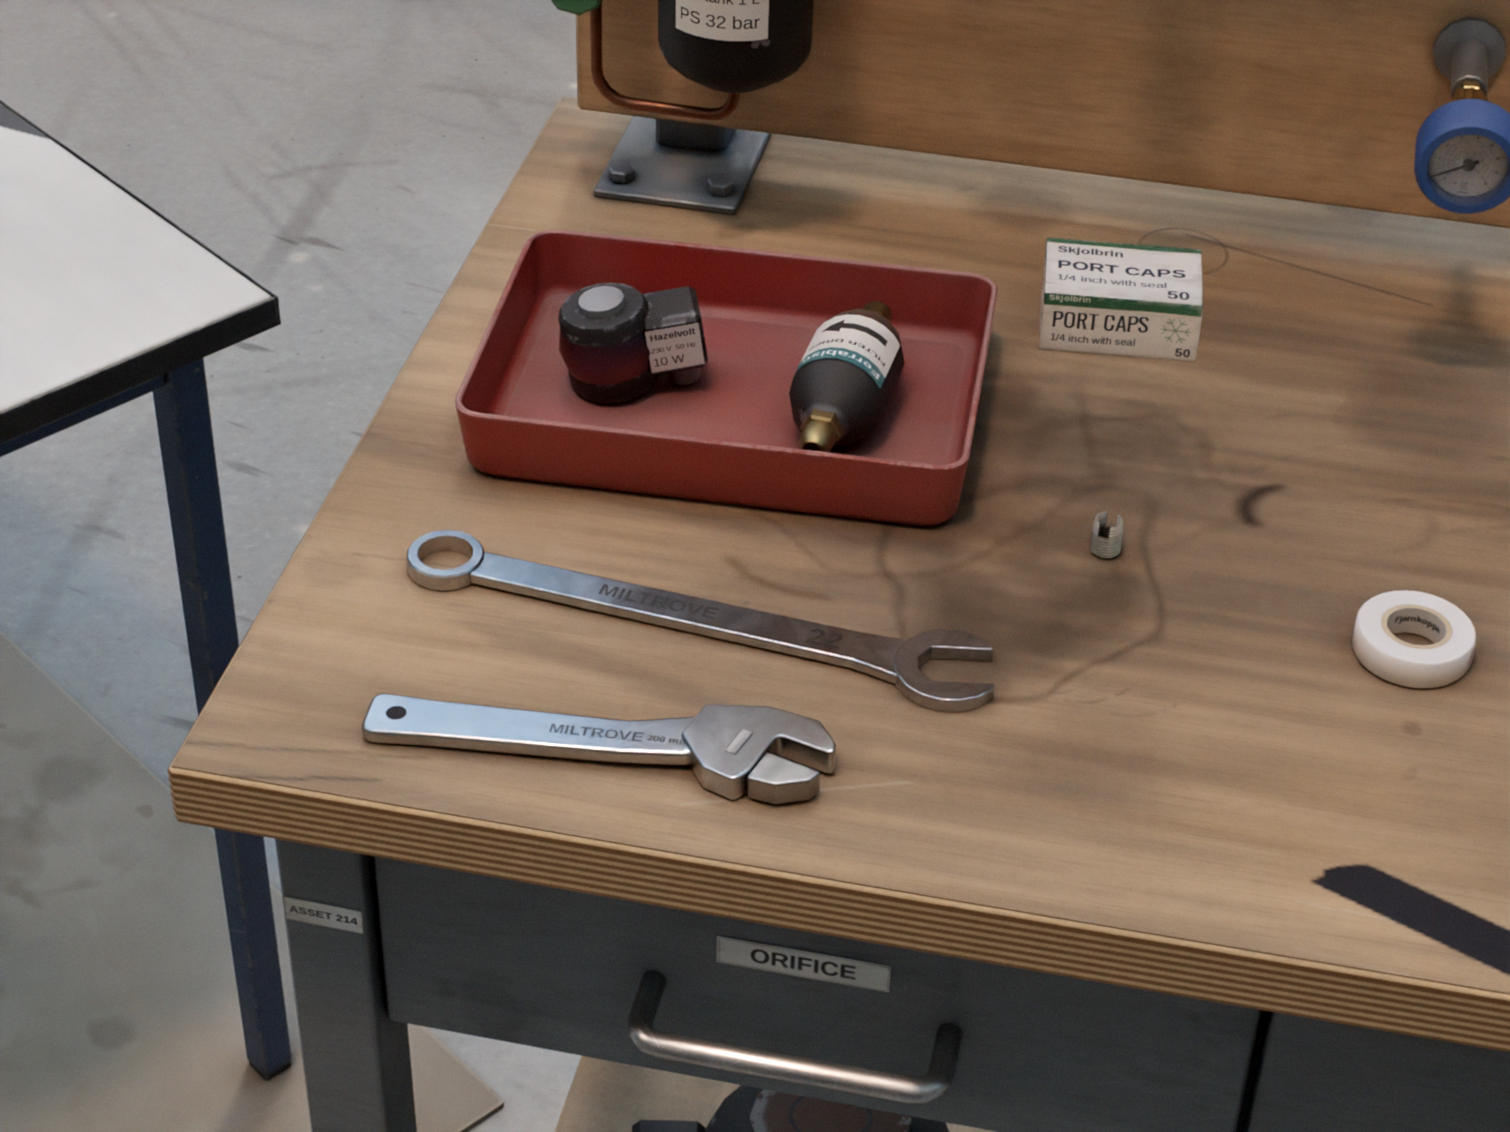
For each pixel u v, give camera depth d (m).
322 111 3.387
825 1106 1.624
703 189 1.459
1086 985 1.099
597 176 1.477
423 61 3.500
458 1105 2.099
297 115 3.377
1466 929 1.032
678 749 1.089
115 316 1.654
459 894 1.148
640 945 1.143
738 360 1.326
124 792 2.374
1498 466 1.278
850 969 1.123
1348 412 1.311
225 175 3.254
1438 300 1.395
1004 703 1.132
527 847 1.069
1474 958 1.020
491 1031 1.198
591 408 1.290
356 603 1.175
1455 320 1.380
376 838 1.085
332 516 1.225
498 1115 2.099
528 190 1.463
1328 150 1.391
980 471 1.265
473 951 1.168
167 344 1.633
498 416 1.222
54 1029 2.151
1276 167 1.403
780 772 1.075
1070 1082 1.136
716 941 1.131
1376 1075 1.094
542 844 1.066
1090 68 1.392
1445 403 1.319
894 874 1.049
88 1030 2.151
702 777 1.081
